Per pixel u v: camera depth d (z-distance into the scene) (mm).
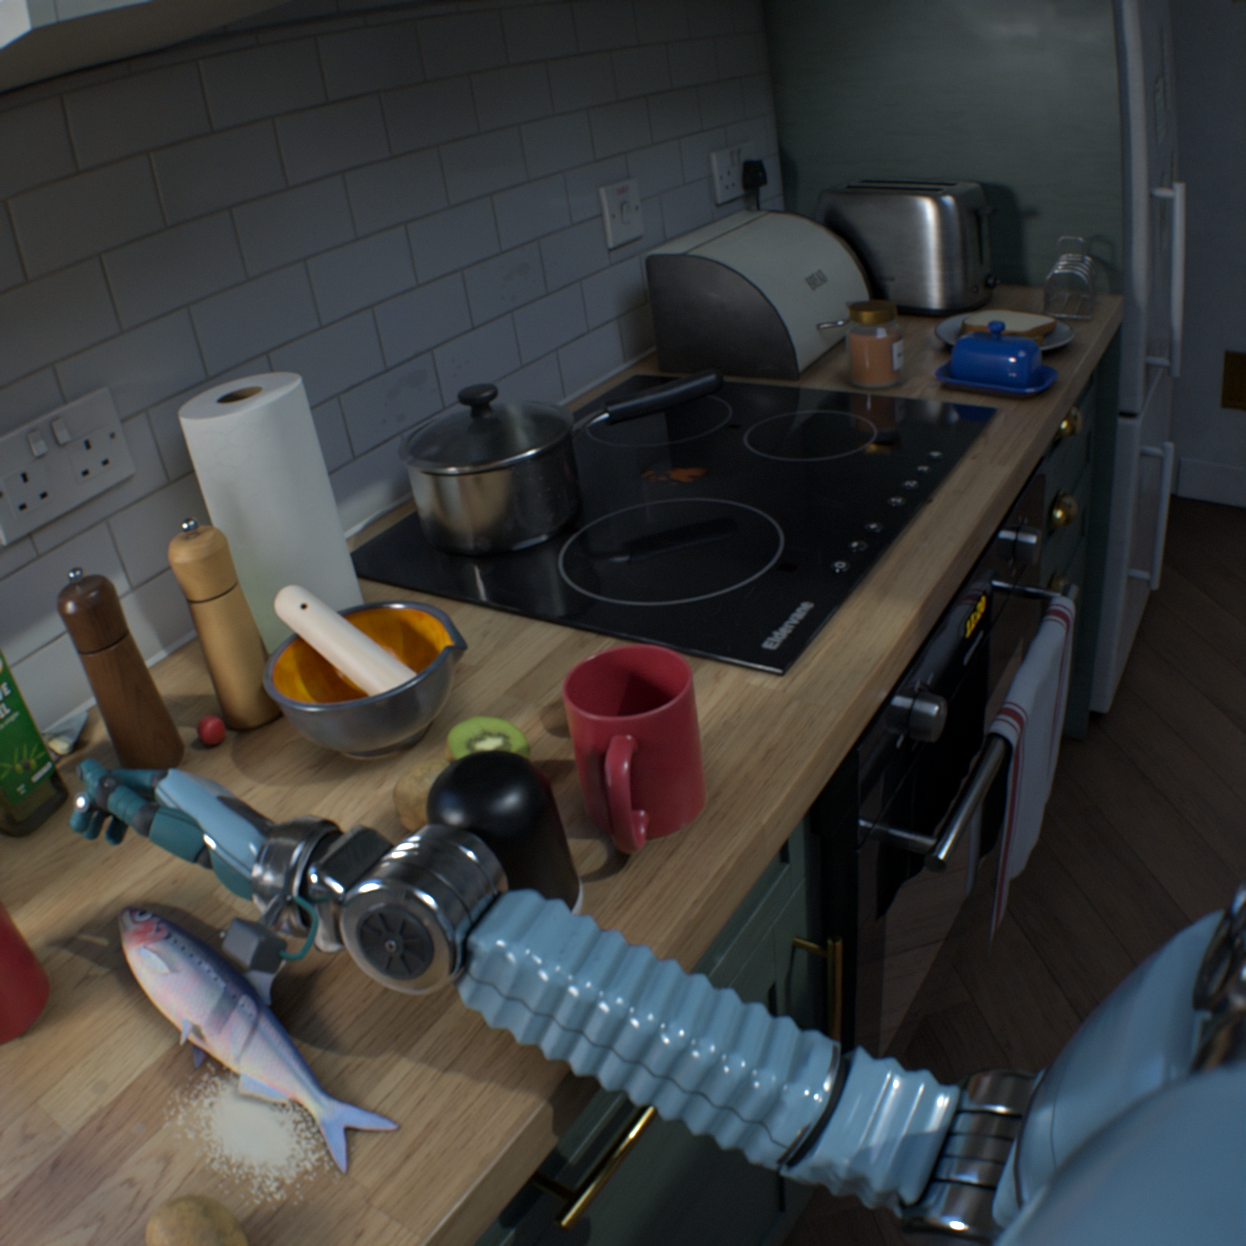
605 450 1230
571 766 745
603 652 684
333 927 509
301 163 984
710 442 1206
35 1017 587
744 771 712
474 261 1220
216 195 913
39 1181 481
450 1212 458
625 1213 740
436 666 746
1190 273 2519
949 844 873
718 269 1340
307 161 989
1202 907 1600
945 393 1262
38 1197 471
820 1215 1284
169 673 944
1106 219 1512
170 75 836
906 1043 1185
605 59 1335
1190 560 2539
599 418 1085
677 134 1511
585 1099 543
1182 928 1573
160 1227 418
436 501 1022
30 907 683
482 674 865
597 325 1444
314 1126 509
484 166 1197
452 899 493
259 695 832
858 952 910
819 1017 1020
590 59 1310
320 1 945
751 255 1393
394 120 1068
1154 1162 147
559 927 509
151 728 784
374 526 1157
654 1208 785
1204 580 2449
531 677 850
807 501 1039
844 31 1589
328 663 839
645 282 1519
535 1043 496
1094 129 1445
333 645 787
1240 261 2414
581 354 1428
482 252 1228
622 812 606
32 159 751
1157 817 1803
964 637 990
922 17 1503
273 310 1001
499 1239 586
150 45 751
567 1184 634
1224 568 2481
